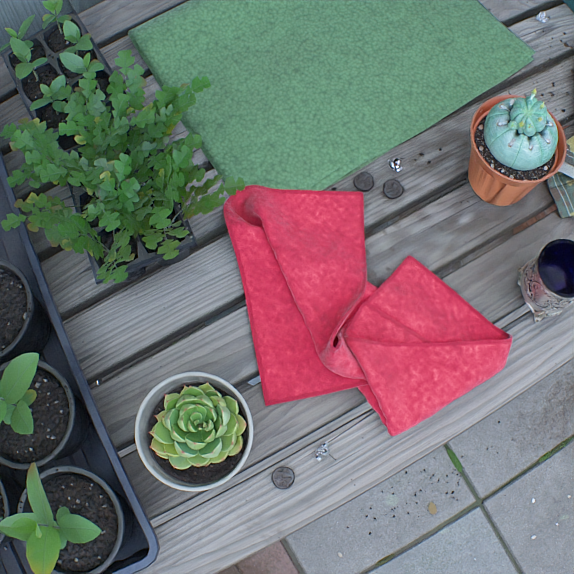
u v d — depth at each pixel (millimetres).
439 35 684
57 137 582
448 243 613
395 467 552
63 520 441
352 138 646
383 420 555
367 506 1294
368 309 578
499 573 1235
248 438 498
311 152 643
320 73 672
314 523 1287
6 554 531
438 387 550
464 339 573
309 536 1279
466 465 1312
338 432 563
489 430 1332
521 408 1343
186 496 550
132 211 541
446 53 677
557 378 1359
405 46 680
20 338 516
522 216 620
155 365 587
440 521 1277
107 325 600
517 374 572
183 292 608
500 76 664
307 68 675
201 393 492
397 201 629
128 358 593
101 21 714
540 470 1298
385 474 550
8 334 526
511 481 1302
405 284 596
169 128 560
